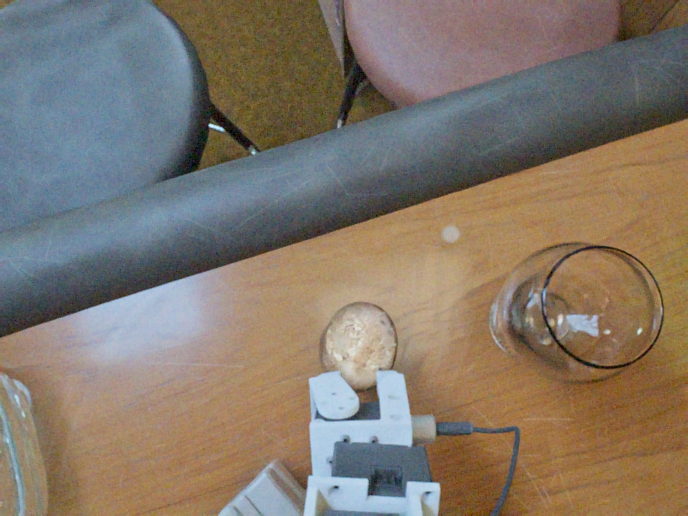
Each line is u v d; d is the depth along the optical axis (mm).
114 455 310
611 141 342
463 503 305
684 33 341
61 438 312
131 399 316
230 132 1031
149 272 318
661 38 341
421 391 316
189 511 305
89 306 324
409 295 326
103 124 616
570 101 326
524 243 331
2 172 607
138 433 313
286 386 317
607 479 306
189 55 651
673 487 305
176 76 636
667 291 326
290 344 321
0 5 1486
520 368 318
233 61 1445
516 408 314
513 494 305
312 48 1451
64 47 634
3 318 313
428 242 332
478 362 319
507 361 319
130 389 317
